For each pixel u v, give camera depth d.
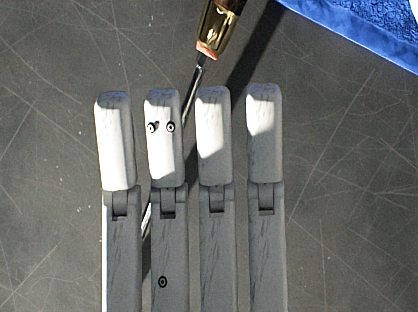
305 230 0.394
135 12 0.407
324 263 0.393
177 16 0.403
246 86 0.397
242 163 0.399
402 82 0.381
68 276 0.421
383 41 0.378
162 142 0.256
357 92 0.386
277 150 0.255
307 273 0.395
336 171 0.389
